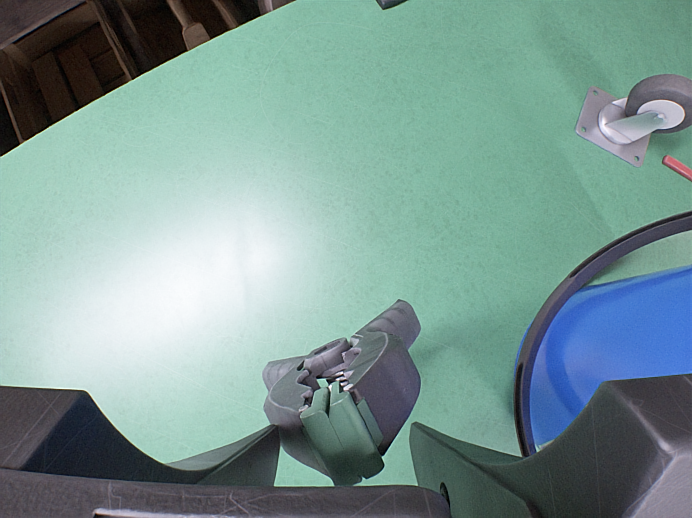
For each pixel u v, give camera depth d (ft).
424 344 1.269
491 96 1.417
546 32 1.475
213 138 1.350
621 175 1.391
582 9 1.505
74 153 1.324
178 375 1.223
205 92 1.376
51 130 1.334
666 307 0.718
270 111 1.373
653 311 0.748
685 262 1.349
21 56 2.957
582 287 1.267
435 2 1.474
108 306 1.247
